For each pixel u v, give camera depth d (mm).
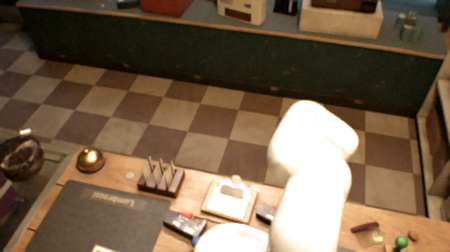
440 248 909
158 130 2528
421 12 2500
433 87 2225
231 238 470
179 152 2386
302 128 498
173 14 2488
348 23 2221
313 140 486
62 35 2879
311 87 2598
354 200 2106
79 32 2808
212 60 2659
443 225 953
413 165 2266
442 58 2144
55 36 2908
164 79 2913
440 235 934
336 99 2607
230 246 457
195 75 2802
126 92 2814
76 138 2495
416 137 2426
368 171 2245
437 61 2181
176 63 2775
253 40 2441
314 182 441
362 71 2389
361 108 2605
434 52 2167
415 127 2489
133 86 2862
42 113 2676
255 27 2390
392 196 2116
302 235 377
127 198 1037
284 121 544
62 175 1102
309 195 421
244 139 2451
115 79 2928
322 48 2345
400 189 2147
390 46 2212
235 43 2497
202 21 2458
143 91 2818
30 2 2746
